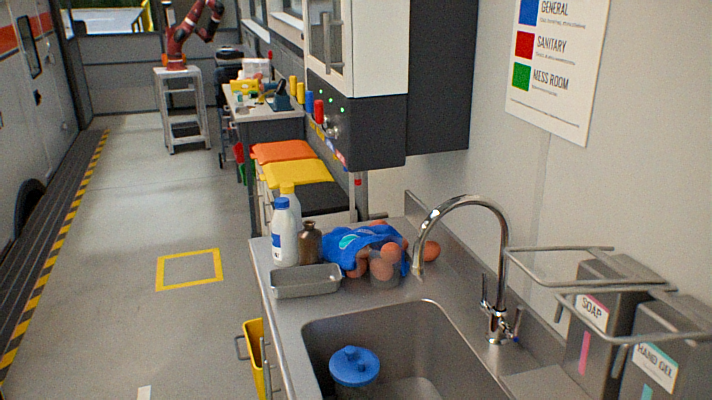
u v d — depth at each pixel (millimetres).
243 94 3985
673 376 741
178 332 2773
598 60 922
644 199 870
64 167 5119
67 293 3131
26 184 4096
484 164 1344
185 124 5491
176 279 3242
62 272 3348
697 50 750
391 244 1482
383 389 1467
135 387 2421
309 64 1589
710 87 738
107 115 6843
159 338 2733
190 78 6976
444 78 1315
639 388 805
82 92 6374
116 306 2999
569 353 956
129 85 6801
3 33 4150
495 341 1252
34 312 2968
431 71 1298
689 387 730
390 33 1215
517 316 1161
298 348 1252
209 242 3668
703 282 788
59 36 5827
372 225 1775
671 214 825
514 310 1263
